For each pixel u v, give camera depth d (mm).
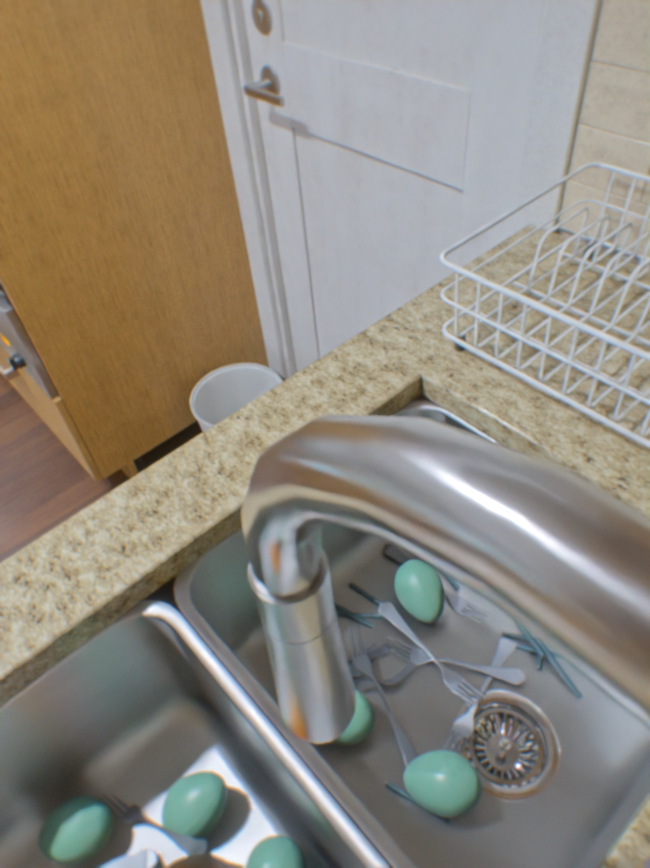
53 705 615
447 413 777
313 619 247
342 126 1251
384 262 1392
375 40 1092
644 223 838
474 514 107
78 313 1480
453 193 1144
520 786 678
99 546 634
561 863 620
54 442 2055
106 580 607
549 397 728
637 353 585
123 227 1447
